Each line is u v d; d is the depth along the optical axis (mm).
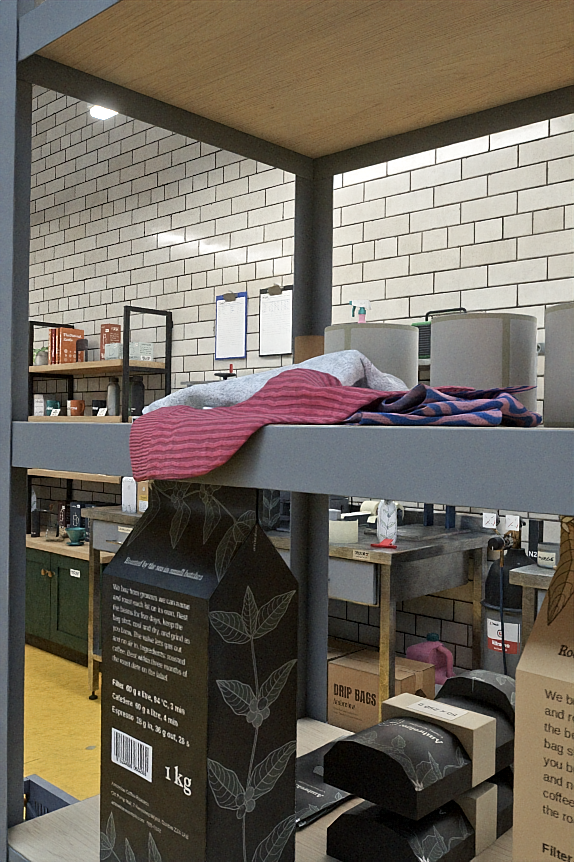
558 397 664
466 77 798
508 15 676
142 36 722
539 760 414
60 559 4398
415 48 738
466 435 402
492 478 392
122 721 660
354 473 450
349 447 453
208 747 587
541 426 2967
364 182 3537
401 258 3400
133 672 649
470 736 711
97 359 4942
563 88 819
